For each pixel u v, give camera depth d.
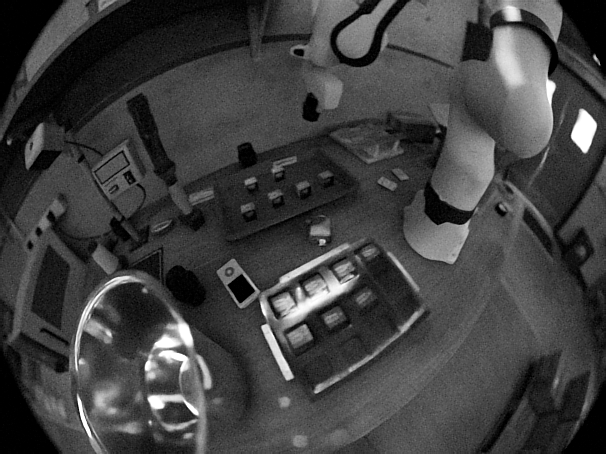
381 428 0.626
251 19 0.317
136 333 0.168
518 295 0.935
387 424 0.636
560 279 0.845
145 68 0.270
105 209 0.429
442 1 0.372
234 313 0.321
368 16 0.184
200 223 0.449
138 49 0.215
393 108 0.840
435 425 0.562
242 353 0.276
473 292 0.313
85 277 0.373
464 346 0.831
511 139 0.116
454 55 0.694
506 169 1.356
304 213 0.468
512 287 0.994
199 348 0.135
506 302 0.933
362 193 0.509
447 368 0.773
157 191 0.543
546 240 1.212
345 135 0.616
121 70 0.221
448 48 0.641
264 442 0.178
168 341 0.219
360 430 0.190
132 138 0.377
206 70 0.386
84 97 0.176
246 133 0.605
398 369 0.248
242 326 0.306
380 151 0.628
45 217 0.195
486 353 0.754
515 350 0.676
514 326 0.794
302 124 0.691
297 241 0.418
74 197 0.305
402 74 0.700
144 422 0.098
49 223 0.218
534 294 0.885
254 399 0.227
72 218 0.326
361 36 0.217
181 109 0.425
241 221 0.456
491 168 0.212
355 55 0.252
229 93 0.476
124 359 0.139
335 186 0.525
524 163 1.550
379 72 0.652
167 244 0.421
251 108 0.550
